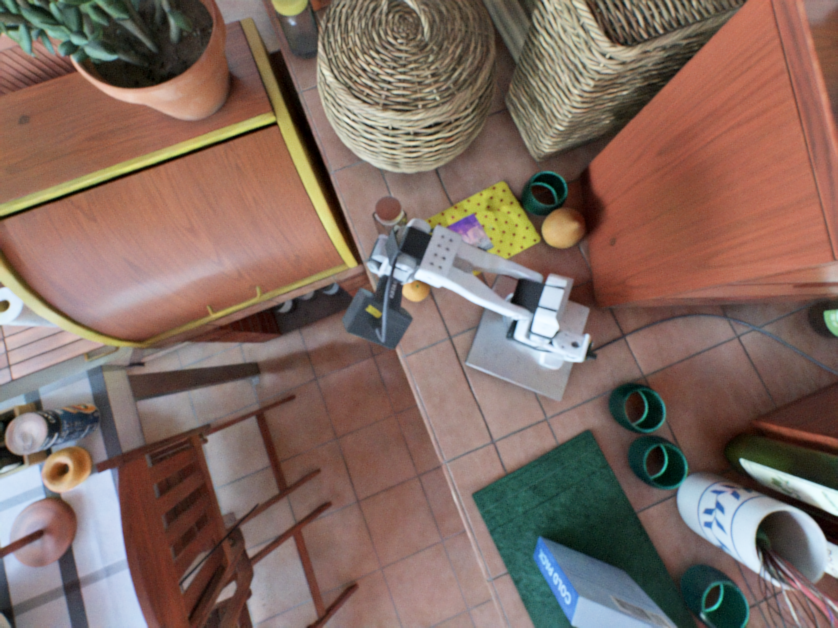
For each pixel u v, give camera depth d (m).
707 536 0.461
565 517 0.500
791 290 0.398
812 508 0.484
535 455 0.518
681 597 0.487
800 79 0.259
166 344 0.902
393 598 1.384
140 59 0.500
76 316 0.671
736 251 0.314
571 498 0.504
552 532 0.496
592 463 0.513
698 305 0.558
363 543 1.417
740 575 0.492
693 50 0.424
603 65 0.380
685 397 0.534
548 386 0.518
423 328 0.549
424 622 1.370
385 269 0.316
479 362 0.523
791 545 0.425
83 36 0.365
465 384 0.535
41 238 0.598
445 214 0.579
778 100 0.274
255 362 1.519
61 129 0.604
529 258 0.569
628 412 0.529
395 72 0.422
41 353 1.101
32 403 0.746
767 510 0.400
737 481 0.513
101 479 0.729
